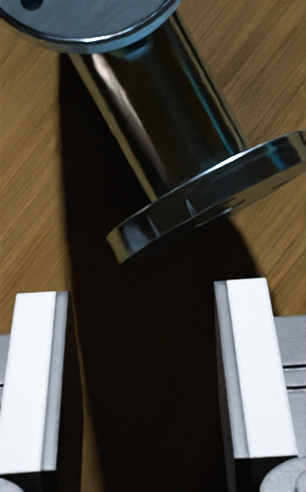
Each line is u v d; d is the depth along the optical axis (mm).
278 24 287
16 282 285
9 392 142
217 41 286
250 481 132
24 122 283
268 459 131
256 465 131
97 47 245
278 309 292
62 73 283
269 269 291
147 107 254
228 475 154
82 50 246
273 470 127
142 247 247
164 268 288
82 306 287
